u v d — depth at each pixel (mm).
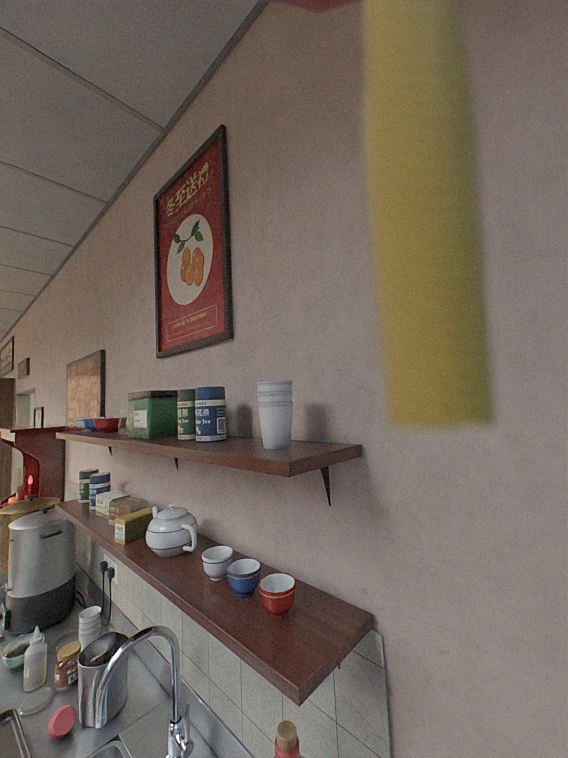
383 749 586
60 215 1750
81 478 1432
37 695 1130
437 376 57
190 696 1009
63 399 2238
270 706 781
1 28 907
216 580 747
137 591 1310
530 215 465
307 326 744
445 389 56
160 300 1251
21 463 3617
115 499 1202
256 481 850
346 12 695
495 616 481
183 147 1167
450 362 56
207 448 676
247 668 841
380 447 611
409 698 564
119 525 984
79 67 1012
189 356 1103
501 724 474
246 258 904
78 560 1860
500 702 476
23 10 871
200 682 985
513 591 467
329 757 663
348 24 690
